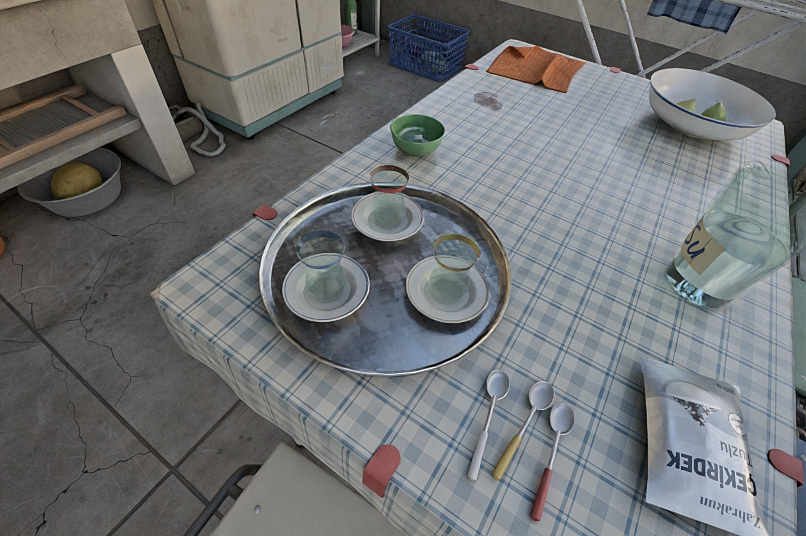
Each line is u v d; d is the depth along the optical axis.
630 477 0.393
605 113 0.900
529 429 0.419
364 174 0.692
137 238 1.545
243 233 0.581
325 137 2.094
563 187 0.703
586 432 0.420
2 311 1.295
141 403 1.130
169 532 0.935
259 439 1.090
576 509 0.372
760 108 0.843
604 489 0.384
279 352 0.460
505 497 0.375
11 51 1.106
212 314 0.487
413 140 0.736
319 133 2.116
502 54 1.082
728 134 0.779
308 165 1.923
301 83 2.097
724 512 0.354
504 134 0.809
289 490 0.623
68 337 1.250
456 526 0.357
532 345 0.487
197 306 0.493
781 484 0.395
